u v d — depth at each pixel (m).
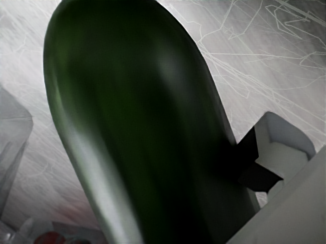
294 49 0.189
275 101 0.214
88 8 0.142
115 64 0.139
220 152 0.156
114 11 0.142
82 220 0.424
